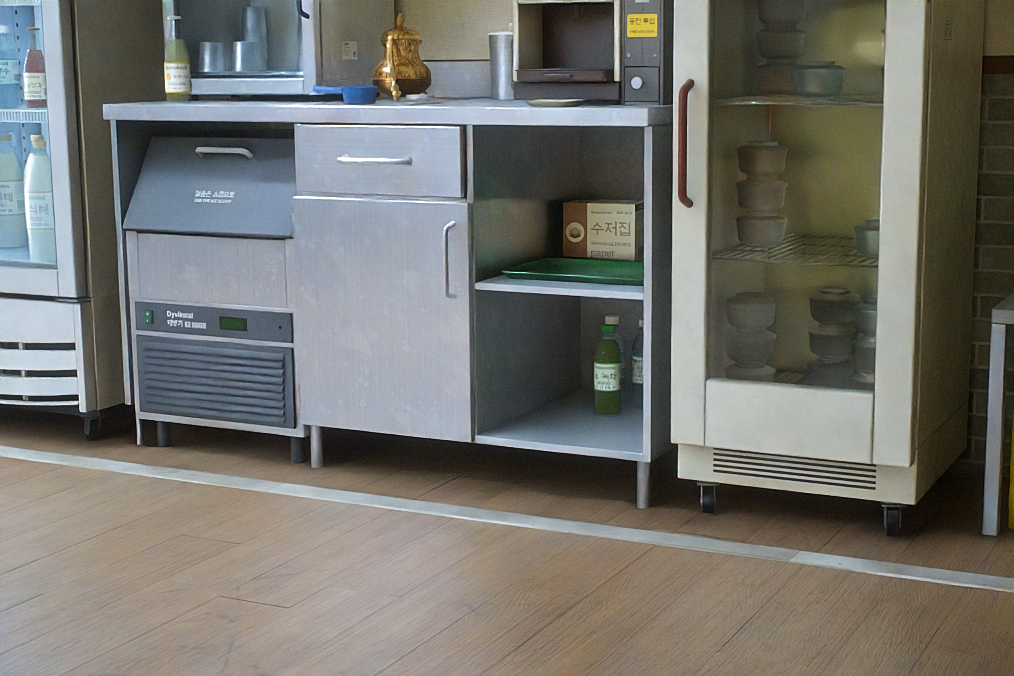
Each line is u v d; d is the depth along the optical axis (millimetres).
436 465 3838
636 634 2717
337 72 3914
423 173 3514
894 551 3150
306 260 3687
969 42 3348
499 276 3616
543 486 3646
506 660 2608
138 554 3182
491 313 3607
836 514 3403
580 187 3991
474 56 4109
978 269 3636
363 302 3636
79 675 2564
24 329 4035
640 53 3374
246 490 3637
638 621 2780
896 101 3031
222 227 3796
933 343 3237
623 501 3518
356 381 3679
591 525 3325
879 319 3113
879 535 3254
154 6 4111
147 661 2621
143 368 3969
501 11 4055
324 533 3305
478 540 3248
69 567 3106
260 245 3771
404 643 2687
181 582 3009
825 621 2772
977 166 3520
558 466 3818
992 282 3625
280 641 2702
